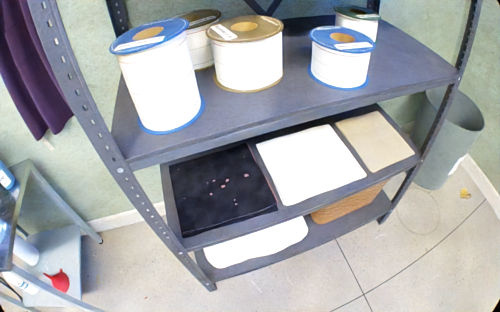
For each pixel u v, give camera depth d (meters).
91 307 0.795
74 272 0.846
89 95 0.286
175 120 0.411
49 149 0.798
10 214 0.539
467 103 1.045
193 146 0.413
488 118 1.014
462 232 1.009
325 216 0.972
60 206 0.893
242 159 0.815
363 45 0.423
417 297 0.851
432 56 0.581
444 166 1.065
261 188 0.737
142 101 0.377
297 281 1.013
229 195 0.722
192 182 0.767
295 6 0.758
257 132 0.437
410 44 0.629
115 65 0.705
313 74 0.502
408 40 0.651
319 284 0.991
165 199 0.759
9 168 0.685
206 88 0.498
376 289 0.929
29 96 0.606
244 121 0.421
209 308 0.954
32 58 0.531
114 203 1.130
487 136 1.050
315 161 0.797
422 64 0.542
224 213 0.689
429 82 0.497
